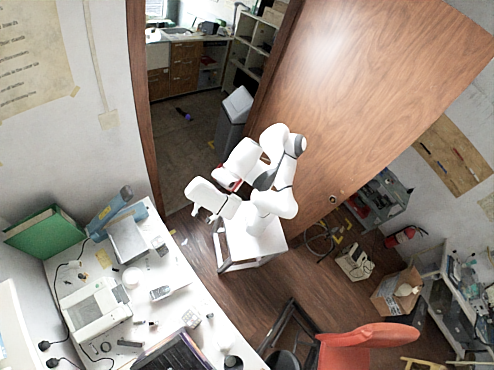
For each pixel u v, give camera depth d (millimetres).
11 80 310
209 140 2473
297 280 1733
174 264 914
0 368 157
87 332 524
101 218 775
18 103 365
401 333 773
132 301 759
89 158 720
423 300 1434
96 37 413
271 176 675
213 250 1717
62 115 508
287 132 894
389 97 684
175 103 2747
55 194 698
